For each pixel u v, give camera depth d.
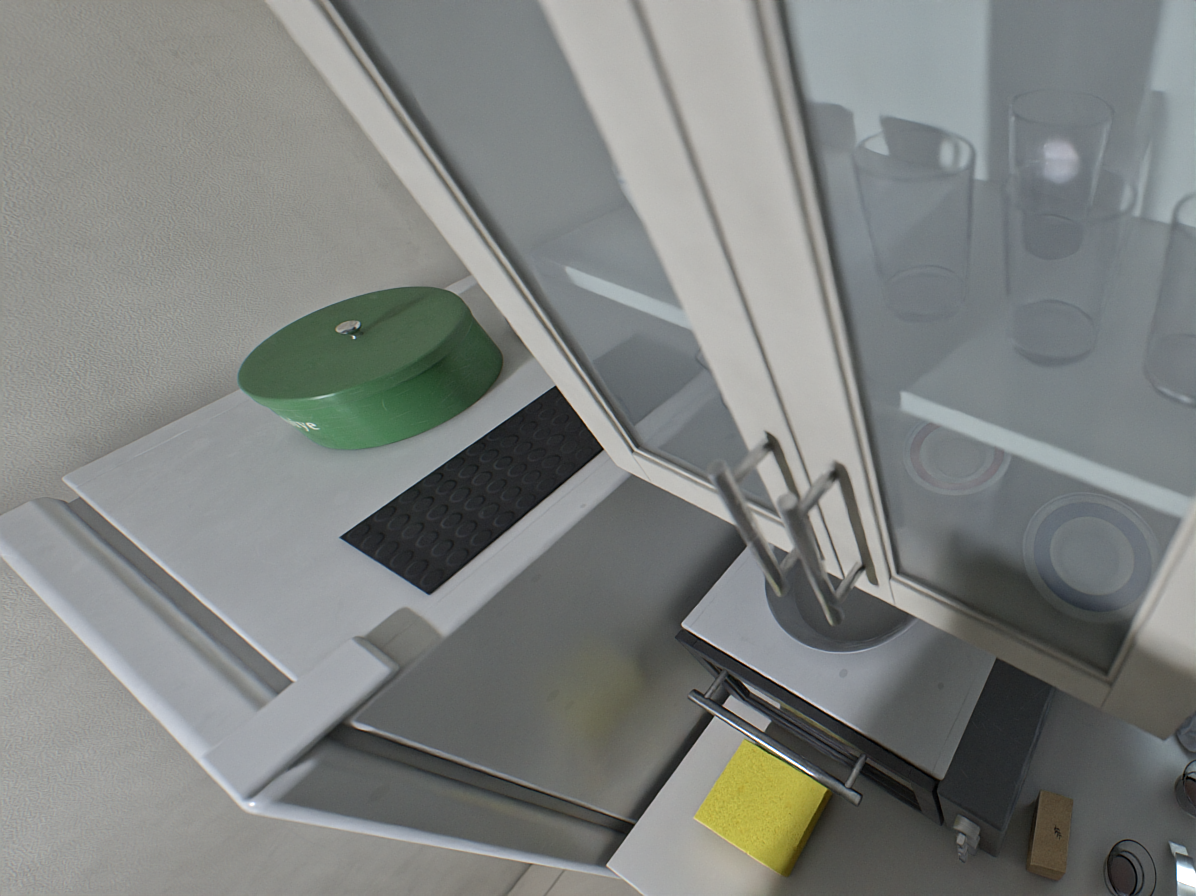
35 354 0.590
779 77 0.189
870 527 0.392
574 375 0.456
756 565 0.790
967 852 0.727
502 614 0.538
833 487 0.376
